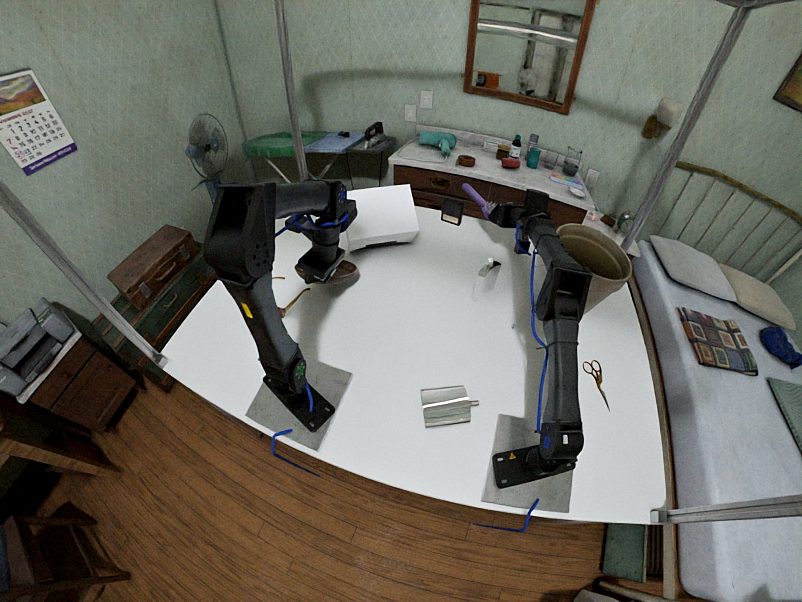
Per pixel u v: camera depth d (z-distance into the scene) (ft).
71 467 2.270
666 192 3.926
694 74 2.317
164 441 3.738
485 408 1.952
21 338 1.950
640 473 1.479
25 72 1.516
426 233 3.308
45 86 1.815
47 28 1.492
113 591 1.918
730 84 2.105
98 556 2.169
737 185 2.912
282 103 5.447
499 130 4.650
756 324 3.079
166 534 2.707
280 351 1.476
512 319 2.490
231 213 1.089
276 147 4.948
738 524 1.305
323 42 4.121
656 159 3.619
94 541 2.294
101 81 2.513
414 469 1.671
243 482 3.528
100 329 3.401
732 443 1.858
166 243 4.086
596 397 1.949
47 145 2.162
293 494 3.510
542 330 2.408
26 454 1.688
